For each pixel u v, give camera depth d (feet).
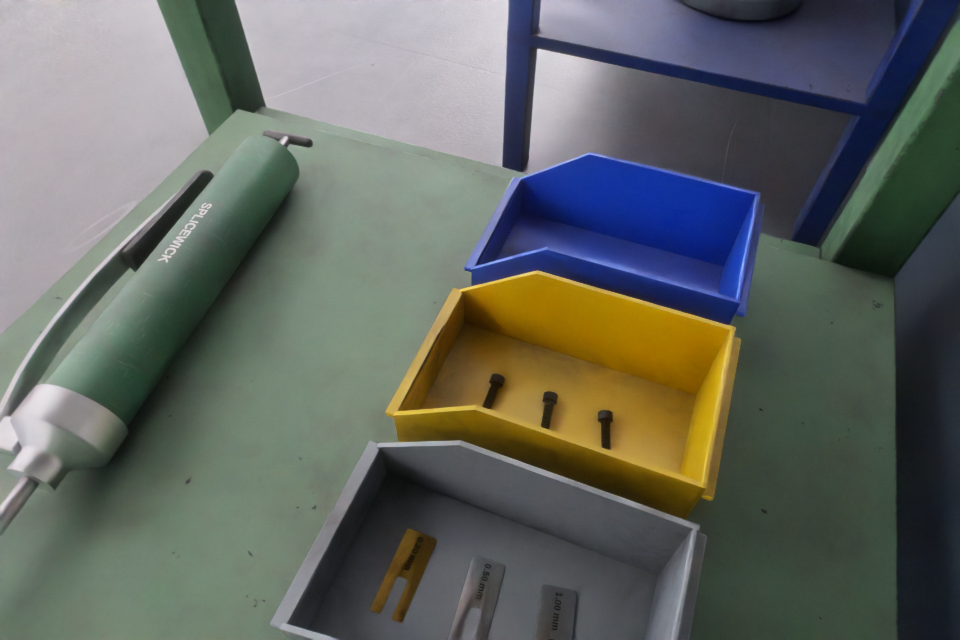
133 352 1.359
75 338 1.570
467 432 1.241
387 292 1.669
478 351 1.542
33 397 1.255
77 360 1.314
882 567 1.256
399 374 1.516
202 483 1.347
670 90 3.272
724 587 1.230
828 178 2.356
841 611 1.206
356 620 1.176
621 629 1.171
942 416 1.601
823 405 1.476
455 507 1.307
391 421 1.440
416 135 3.027
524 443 1.189
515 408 1.448
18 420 1.235
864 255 1.701
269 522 1.298
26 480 1.229
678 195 1.602
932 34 1.901
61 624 1.179
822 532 1.297
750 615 1.200
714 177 2.864
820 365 1.543
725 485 1.356
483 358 1.530
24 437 1.239
